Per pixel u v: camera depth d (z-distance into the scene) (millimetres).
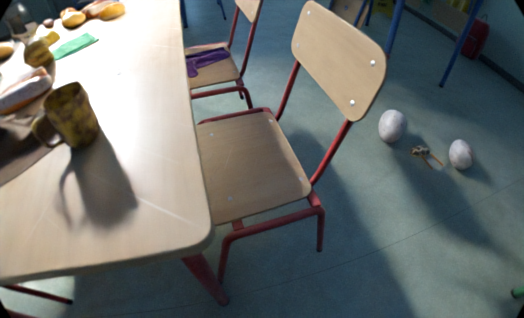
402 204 1039
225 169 679
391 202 1047
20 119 434
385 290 811
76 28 777
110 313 740
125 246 276
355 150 1236
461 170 1156
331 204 1046
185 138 387
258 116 811
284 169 680
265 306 794
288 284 842
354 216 1009
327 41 530
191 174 345
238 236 577
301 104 1454
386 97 1526
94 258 263
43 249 261
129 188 328
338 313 771
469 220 969
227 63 1023
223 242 591
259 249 926
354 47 458
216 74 970
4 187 320
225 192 634
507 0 1627
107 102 452
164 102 445
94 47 632
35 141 383
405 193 1074
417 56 1955
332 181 1119
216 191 635
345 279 848
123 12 805
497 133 1356
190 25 2244
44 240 270
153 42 615
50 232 278
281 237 956
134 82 492
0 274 233
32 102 473
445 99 1558
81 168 349
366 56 433
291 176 666
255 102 1462
